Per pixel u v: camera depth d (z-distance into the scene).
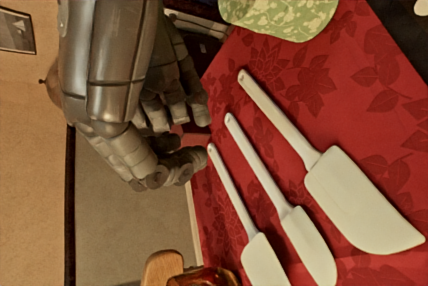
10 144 1.658
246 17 0.206
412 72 0.167
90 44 0.095
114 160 0.132
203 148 0.155
